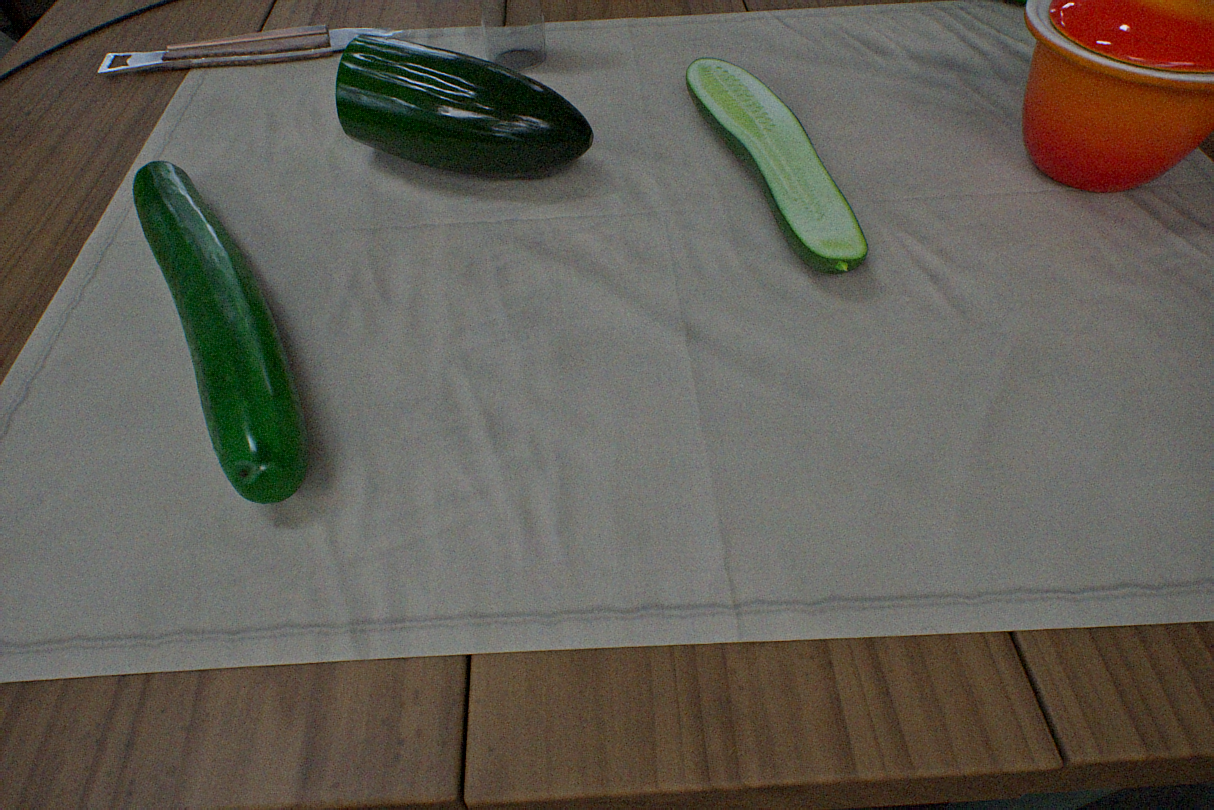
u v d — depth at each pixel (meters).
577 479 0.267
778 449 0.273
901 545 0.246
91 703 0.223
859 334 0.308
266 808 0.203
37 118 0.443
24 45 0.505
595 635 0.230
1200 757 0.206
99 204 0.385
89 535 0.258
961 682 0.219
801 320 0.314
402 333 0.317
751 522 0.254
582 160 0.395
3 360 0.315
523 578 0.243
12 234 0.371
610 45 0.477
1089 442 0.270
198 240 0.310
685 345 0.307
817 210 0.328
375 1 0.533
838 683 0.219
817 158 0.353
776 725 0.213
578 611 0.235
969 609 0.232
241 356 0.267
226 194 0.386
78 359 0.313
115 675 0.228
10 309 0.336
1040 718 0.212
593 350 0.307
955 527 0.250
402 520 0.258
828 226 0.321
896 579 0.239
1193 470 0.261
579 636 0.230
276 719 0.218
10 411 0.296
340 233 0.361
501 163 0.360
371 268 0.345
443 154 0.362
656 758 0.208
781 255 0.341
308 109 0.438
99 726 0.218
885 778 0.204
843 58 0.457
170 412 0.293
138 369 0.308
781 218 0.329
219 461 0.251
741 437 0.277
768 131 0.370
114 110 0.446
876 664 0.223
